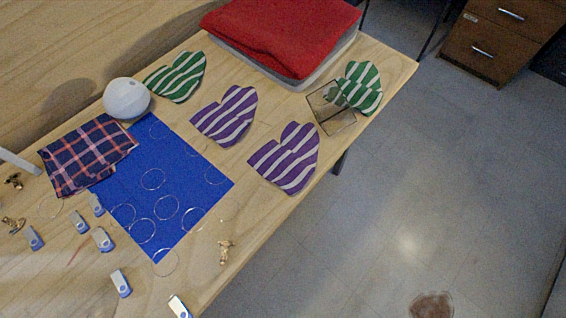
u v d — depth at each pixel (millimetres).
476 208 1402
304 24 747
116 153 629
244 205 588
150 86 727
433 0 2151
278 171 607
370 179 1475
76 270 530
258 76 750
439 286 1240
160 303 505
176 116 691
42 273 528
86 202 591
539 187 1452
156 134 667
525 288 1236
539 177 1478
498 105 1694
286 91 727
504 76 1645
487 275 1261
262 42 685
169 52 792
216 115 673
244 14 780
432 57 1877
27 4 524
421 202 1417
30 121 645
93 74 691
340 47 744
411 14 2077
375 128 1620
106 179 614
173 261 537
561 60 1679
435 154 1542
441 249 1312
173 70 743
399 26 2017
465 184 1461
